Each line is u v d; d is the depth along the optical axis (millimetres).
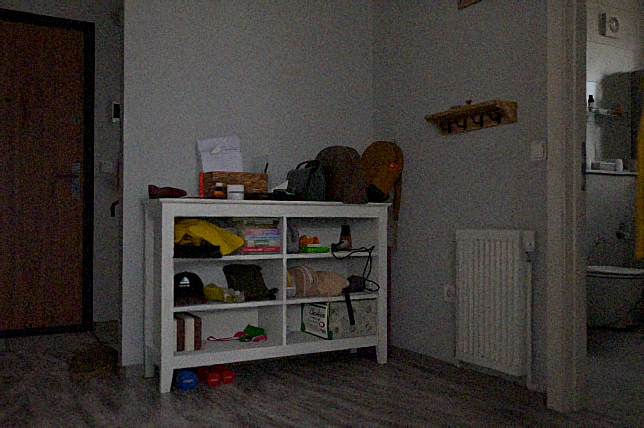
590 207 4347
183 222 2909
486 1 2844
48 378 2937
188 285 2849
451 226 3043
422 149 3247
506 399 2623
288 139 3390
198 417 2368
